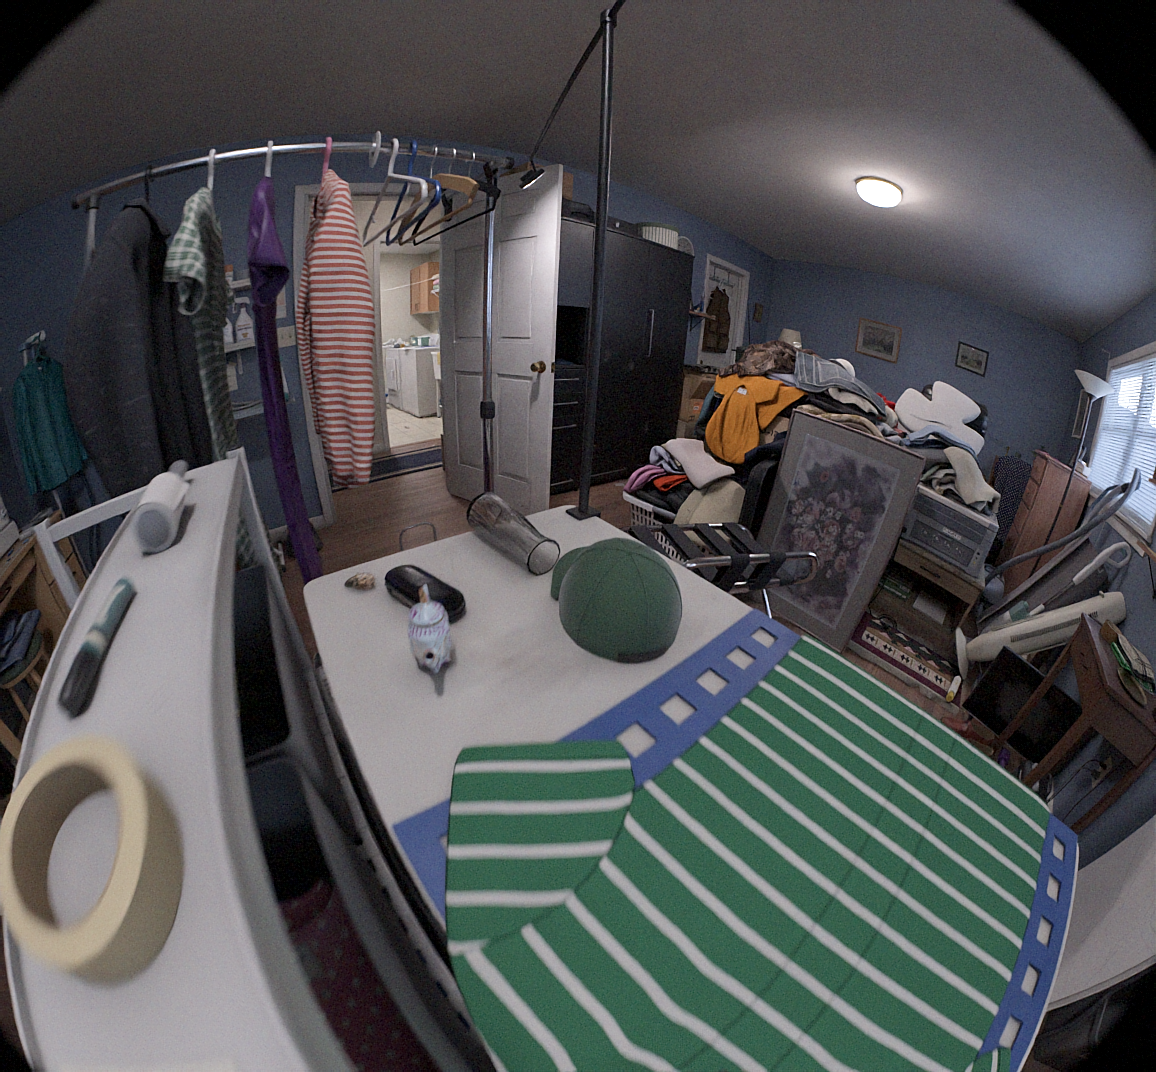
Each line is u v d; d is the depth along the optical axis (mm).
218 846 94
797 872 272
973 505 1346
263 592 583
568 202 1869
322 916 235
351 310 529
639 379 2812
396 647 536
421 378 4731
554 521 876
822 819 315
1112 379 760
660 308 2599
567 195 1860
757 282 3761
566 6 479
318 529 2368
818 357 1828
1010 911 140
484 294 864
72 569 1022
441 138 1537
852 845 282
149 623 184
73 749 81
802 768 372
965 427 1556
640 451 3166
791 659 523
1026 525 1606
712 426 2113
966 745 342
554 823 334
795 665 512
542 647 553
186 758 120
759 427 1984
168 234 399
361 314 541
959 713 1188
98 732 112
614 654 528
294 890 298
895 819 293
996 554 2330
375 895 325
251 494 521
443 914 254
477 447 2500
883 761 361
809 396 1766
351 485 738
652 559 546
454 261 1970
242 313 1459
